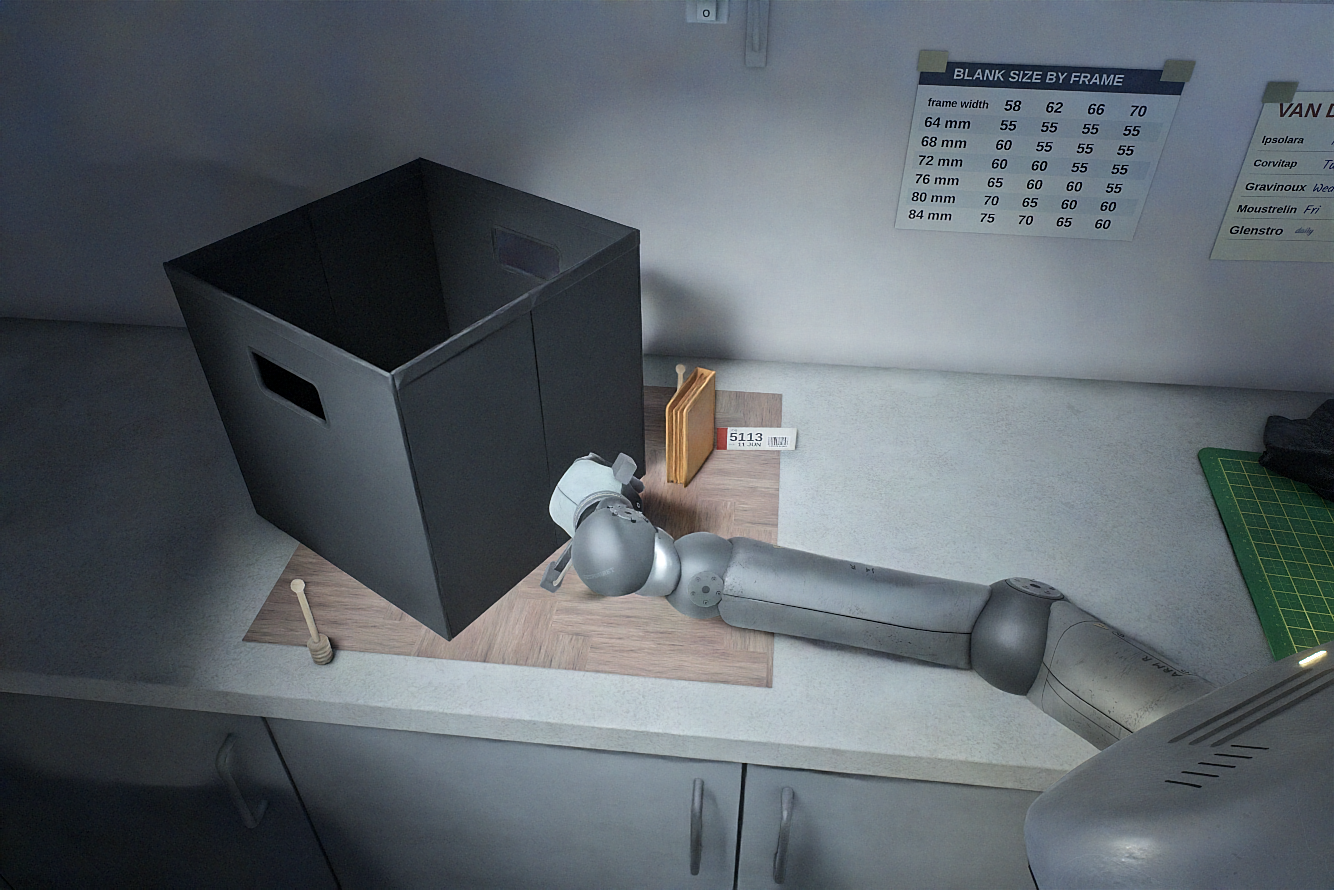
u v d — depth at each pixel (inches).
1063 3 41.32
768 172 47.50
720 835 40.51
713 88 45.25
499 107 46.99
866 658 37.65
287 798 42.68
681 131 46.71
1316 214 45.66
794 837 39.95
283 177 50.67
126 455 47.93
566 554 36.78
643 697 36.24
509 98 46.65
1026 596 31.26
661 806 39.62
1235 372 51.51
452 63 45.90
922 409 50.64
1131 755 11.55
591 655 37.77
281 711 37.00
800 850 40.54
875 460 47.31
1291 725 10.73
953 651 31.74
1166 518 43.90
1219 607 39.64
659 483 45.94
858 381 52.72
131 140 50.33
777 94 45.09
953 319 51.44
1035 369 52.79
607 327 39.12
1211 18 41.03
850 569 31.89
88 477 46.60
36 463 47.47
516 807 40.96
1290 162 44.30
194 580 41.15
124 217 53.30
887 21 42.56
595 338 38.71
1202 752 10.86
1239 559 41.63
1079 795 10.88
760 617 31.52
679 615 39.38
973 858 39.41
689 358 54.63
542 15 44.06
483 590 38.88
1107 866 9.94
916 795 37.07
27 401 51.64
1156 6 40.98
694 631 38.70
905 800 37.36
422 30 45.09
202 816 44.61
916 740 34.70
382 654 37.93
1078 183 46.02
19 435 49.28
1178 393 51.66
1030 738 34.74
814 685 36.64
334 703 36.25
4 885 51.99
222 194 51.71
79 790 44.39
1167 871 9.57
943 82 43.82
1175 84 42.76
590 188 49.10
